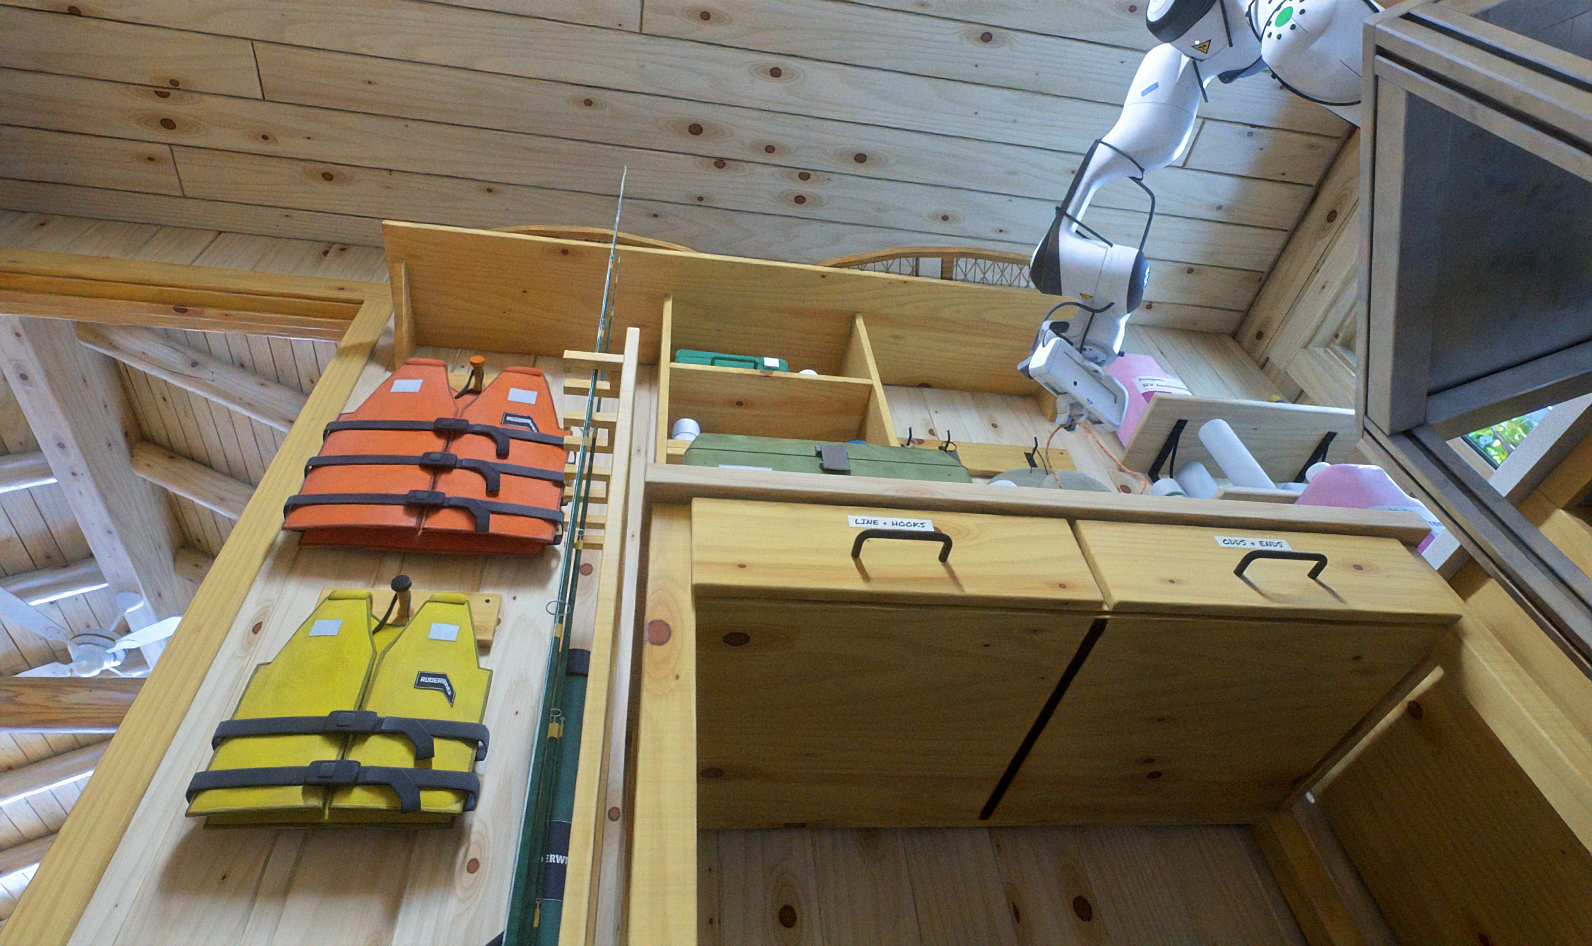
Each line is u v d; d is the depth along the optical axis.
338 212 2.210
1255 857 1.324
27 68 1.935
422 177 2.172
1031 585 0.947
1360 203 0.756
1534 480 1.091
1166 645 1.006
